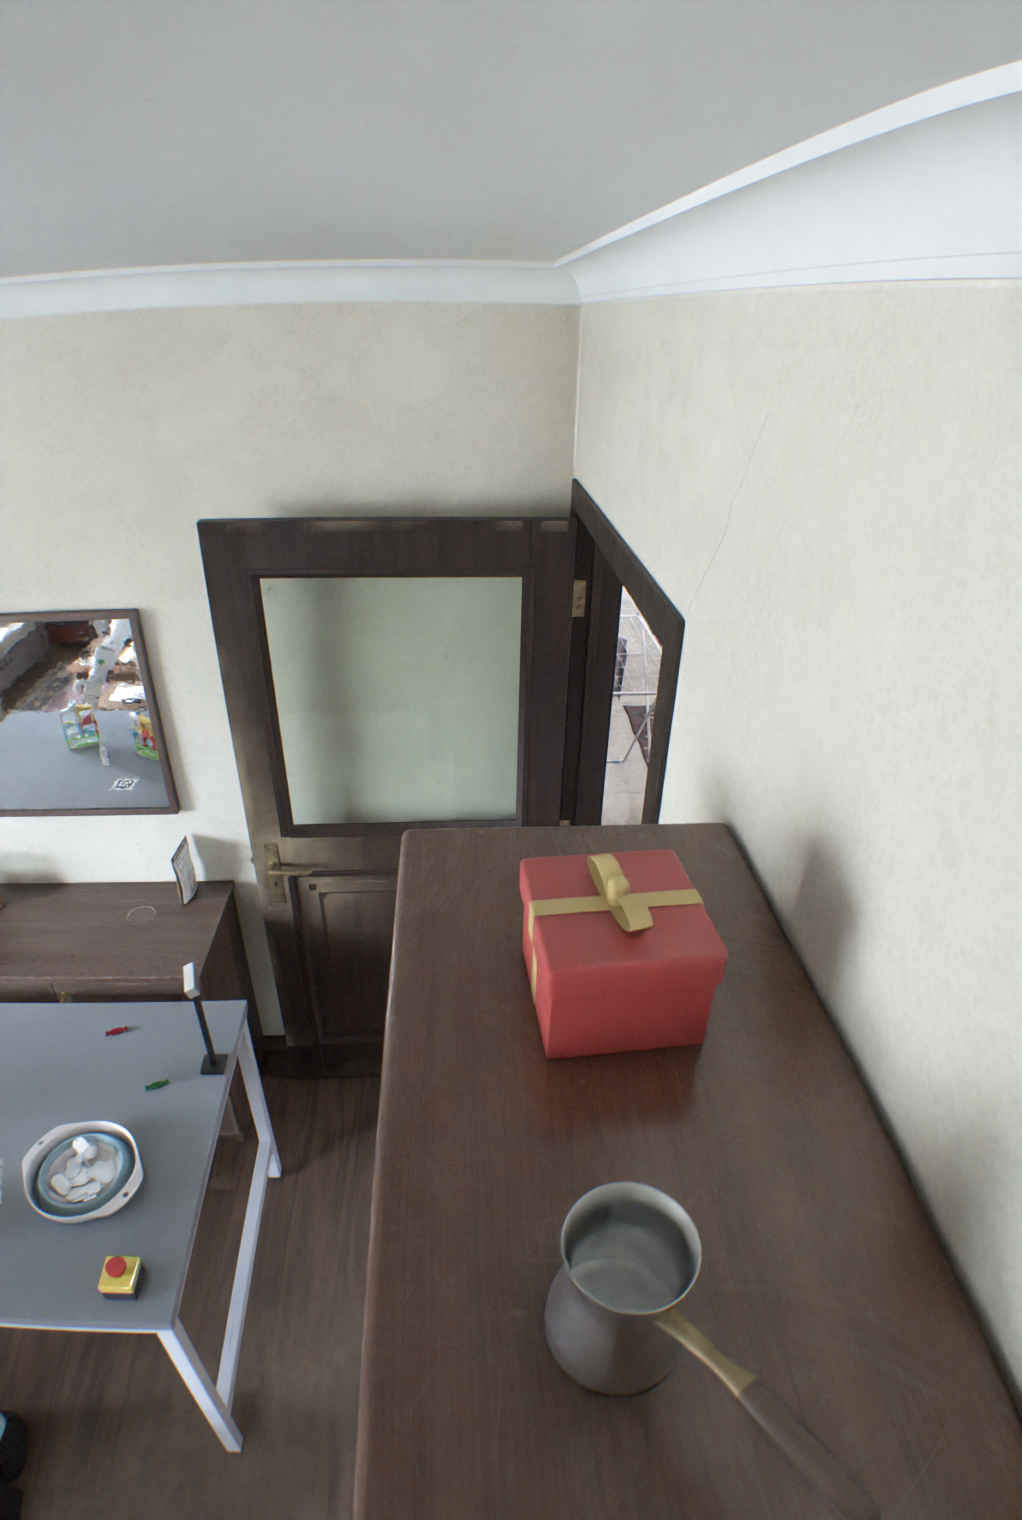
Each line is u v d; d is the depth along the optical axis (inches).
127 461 78.04
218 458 78.63
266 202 32.83
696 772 42.25
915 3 9.55
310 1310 87.20
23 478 77.91
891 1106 23.01
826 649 27.15
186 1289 88.39
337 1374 81.18
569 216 38.07
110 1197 65.42
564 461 81.06
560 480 81.98
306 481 80.39
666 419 46.50
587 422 73.40
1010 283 16.63
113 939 93.91
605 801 183.46
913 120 14.51
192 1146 71.33
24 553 81.72
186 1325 84.73
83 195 27.77
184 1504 68.65
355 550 77.99
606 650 87.09
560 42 13.09
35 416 75.05
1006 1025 17.89
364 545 77.80
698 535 41.10
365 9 11.42
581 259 58.21
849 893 25.81
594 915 24.97
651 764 49.98
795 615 29.59
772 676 31.90
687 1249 16.50
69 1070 77.98
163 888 102.54
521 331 74.71
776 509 31.02
